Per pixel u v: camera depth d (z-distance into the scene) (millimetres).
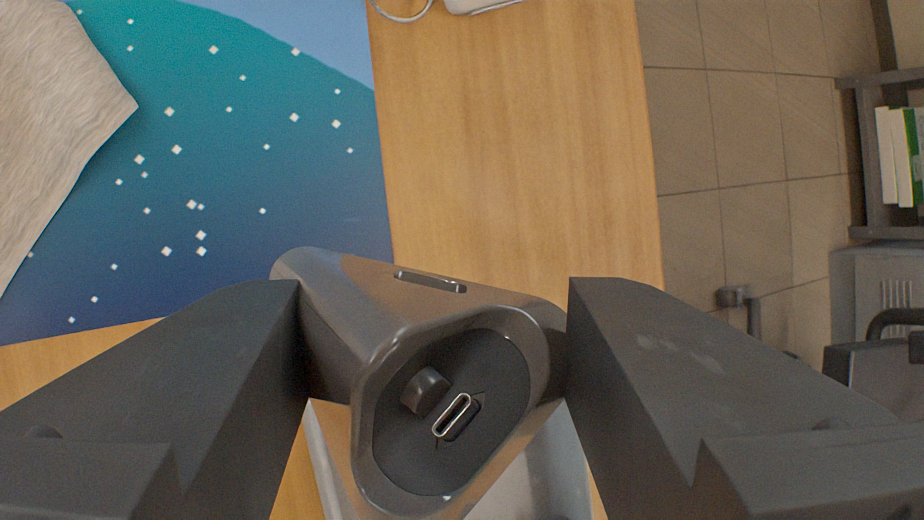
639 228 329
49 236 208
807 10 1905
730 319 1762
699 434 79
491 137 288
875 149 1938
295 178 248
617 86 319
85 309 215
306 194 250
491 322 133
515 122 293
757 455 63
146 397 87
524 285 299
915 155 1890
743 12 1752
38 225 204
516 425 127
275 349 112
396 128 267
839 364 1195
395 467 129
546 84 300
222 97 233
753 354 101
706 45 1681
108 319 219
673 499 74
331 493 235
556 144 304
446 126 278
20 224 201
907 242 1980
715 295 1729
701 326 112
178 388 90
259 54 239
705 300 1711
